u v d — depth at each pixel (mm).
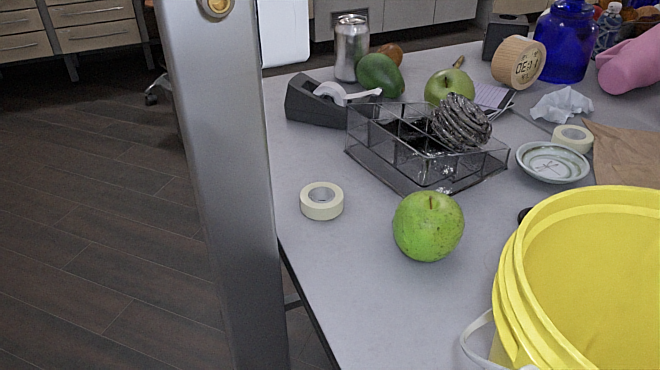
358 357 432
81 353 1342
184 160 2137
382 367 424
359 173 666
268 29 379
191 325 1417
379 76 822
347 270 519
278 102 844
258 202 471
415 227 489
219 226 468
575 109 776
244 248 497
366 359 431
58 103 2610
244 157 435
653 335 344
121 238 1727
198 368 1302
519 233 271
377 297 488
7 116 2496
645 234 314
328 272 517
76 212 1849
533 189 632
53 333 1396
